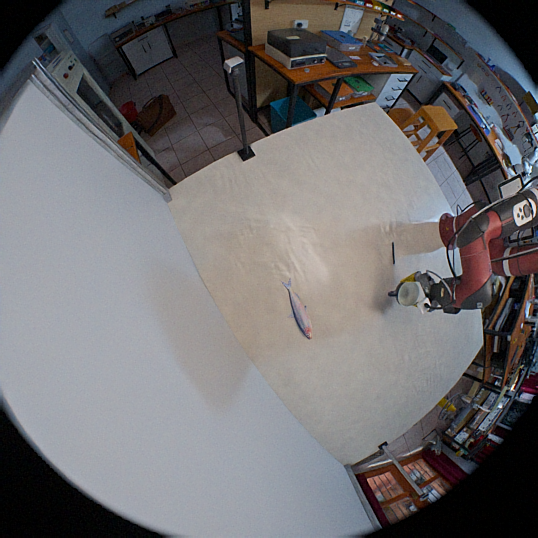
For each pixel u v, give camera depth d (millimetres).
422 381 607
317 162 781
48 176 152
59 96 146
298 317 657
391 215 745
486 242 224
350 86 1212
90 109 550
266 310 689
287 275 709
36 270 104
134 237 378
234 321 682
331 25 798
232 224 739
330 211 747
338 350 659
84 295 170
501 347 616
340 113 833
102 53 1259
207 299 636
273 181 766
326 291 698
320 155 787
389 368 635
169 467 90
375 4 462
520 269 204
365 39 828
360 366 644
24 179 99
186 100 1781
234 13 1563
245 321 682
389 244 725
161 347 269
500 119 729
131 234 370
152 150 1670
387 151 800
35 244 111
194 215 745
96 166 307
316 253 721
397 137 818
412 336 657
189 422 191
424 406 568
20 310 63
